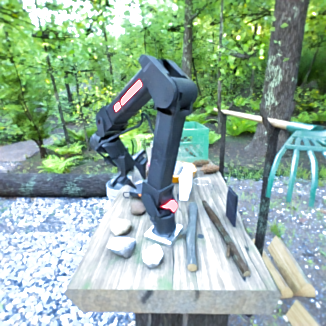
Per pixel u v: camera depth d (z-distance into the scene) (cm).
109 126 53.5
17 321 97.0
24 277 121.5
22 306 103.6
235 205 54.7
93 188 209.7
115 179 61.8
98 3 359.8
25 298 107.7
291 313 93.0
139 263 45.2
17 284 115.8
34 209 198.2
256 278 40.5
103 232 56.3
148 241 52.2
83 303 40.6
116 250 45.3
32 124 323.0
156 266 44.2
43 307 103.3
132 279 41.2
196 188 82.4
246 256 46.2
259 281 39.8
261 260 45.0
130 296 39.6
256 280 40.1
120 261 45.9
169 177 48.5
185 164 103.4
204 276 41.3
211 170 96.0
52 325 93.9
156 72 37.2
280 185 236.1
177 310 40.4
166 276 41.6
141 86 42.7
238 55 334.3
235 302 39.2
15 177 216.2
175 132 42.2
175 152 45.7
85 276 42.2
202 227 57.2
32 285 116.2
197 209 63.7
